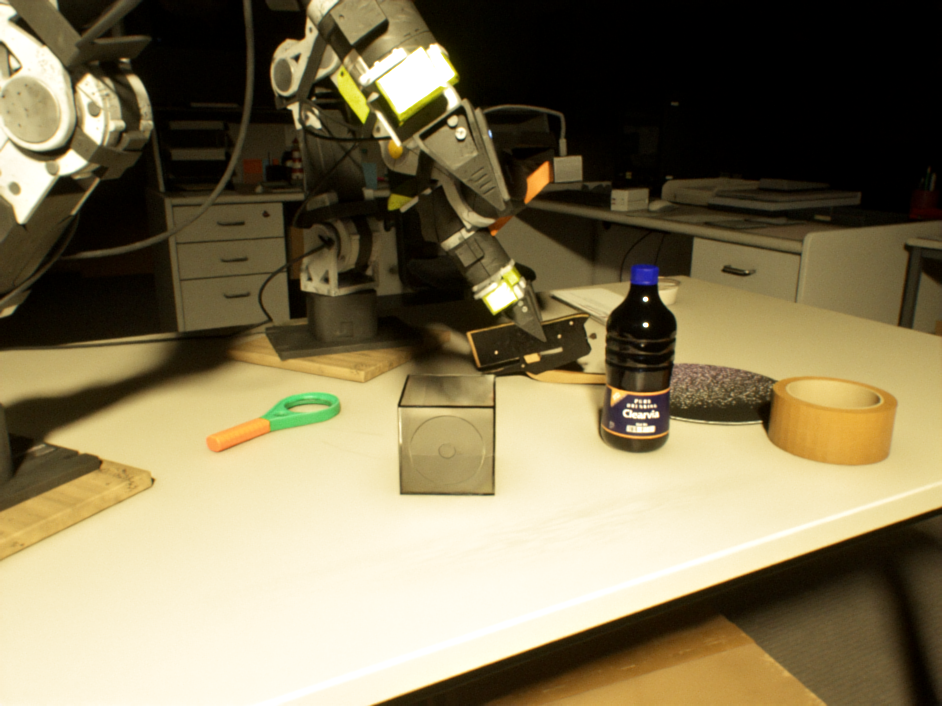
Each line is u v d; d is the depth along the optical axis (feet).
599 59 21.515
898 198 21.561
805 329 3.725
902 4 22.499
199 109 10.971
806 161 25.894
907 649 5.286
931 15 21.783
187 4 17.927
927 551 6.486
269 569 1.720
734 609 5.696
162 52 18.102
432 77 1.295
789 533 1.891
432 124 1.372
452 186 2.665
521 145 13.264
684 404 2.700
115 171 1.674
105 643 1.480
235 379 2.983
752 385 2.898
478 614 1.564
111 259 17.880
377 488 2.099
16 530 1.791
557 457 2.296
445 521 1.927
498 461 2.267
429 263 10.183
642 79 22.335
